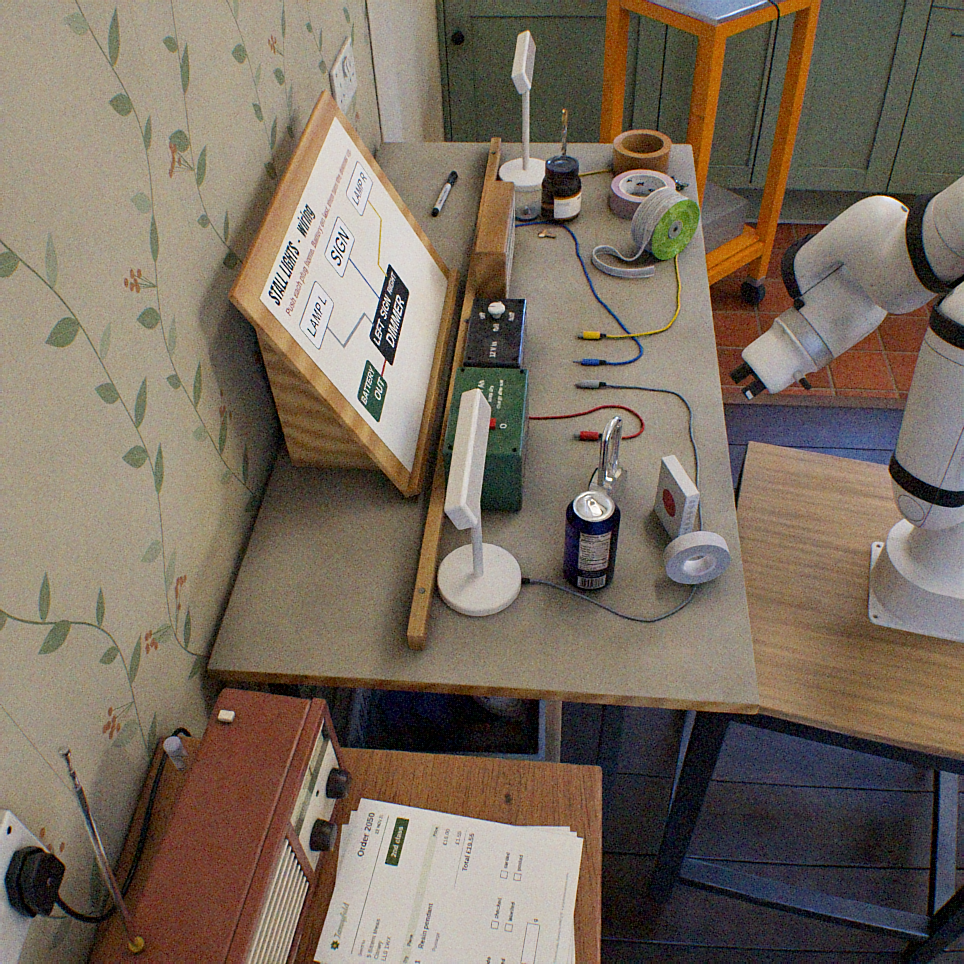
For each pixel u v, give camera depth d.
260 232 1.049
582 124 2.717
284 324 1.036
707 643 1.028
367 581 1.105
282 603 1.088
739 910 1.560
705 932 1.539
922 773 1.705
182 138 0.932
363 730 1.495
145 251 0.864
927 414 0.852
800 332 1.042
